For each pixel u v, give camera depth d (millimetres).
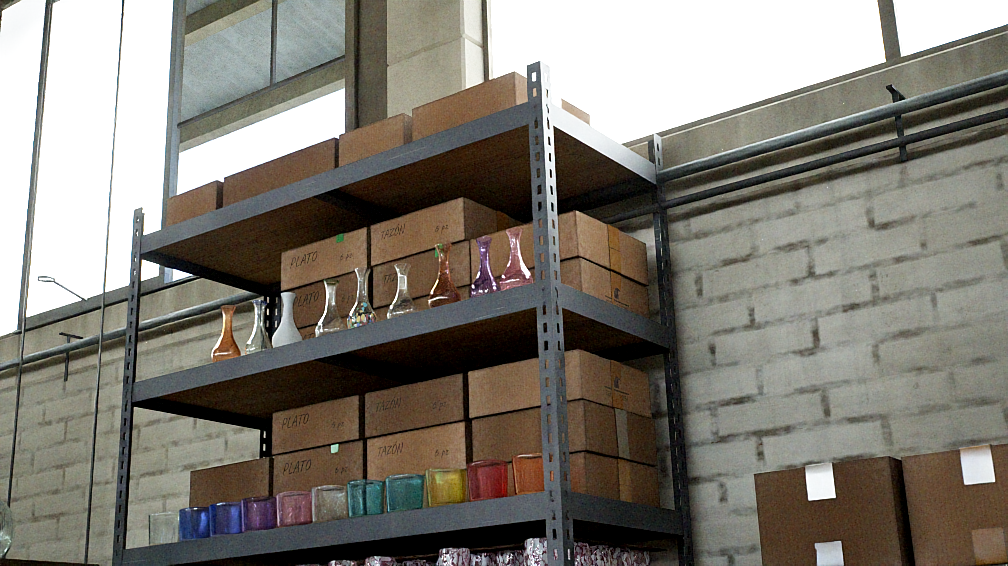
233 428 3952
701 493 2943
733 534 2871
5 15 5534
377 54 4053
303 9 5648
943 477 2039
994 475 1992
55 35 5179
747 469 2893
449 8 3735
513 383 2829
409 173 3071
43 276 4455
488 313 2684
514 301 2650
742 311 2989
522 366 2826
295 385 3359
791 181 2998
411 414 2988
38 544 4412
